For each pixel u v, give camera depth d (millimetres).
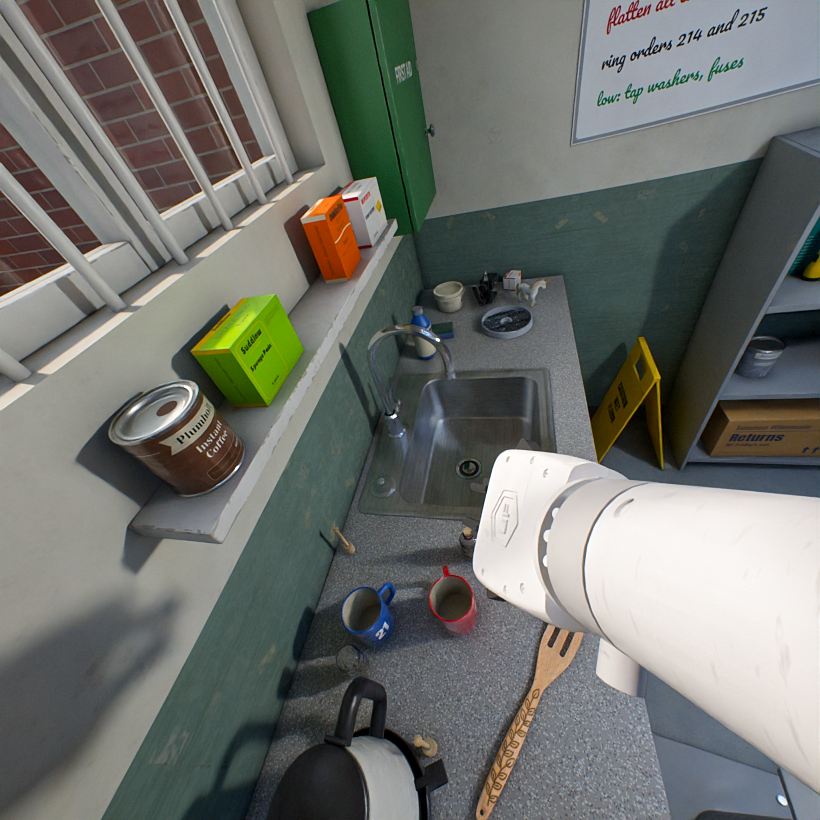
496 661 649
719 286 1405
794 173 1053
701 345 1541
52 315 411
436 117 1249
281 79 755
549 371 1133
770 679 88
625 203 1323
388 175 965
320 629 750
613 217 1361
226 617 547
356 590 695
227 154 1460
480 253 1548
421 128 1100
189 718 489
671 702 1231
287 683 687
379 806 429
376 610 747
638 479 1788
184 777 485
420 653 682
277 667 660
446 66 1157
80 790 377
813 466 1663
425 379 1232
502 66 1134
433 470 1178
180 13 528
